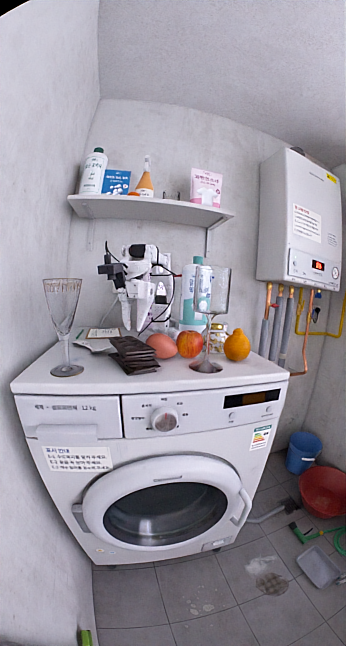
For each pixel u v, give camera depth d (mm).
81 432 324
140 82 504
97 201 606
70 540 472
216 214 746
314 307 1231
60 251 680
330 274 923
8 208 287
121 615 345
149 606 414
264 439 500
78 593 321
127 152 724
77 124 474
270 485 1158
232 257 1007
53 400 319
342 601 311
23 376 322
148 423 384
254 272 1062
